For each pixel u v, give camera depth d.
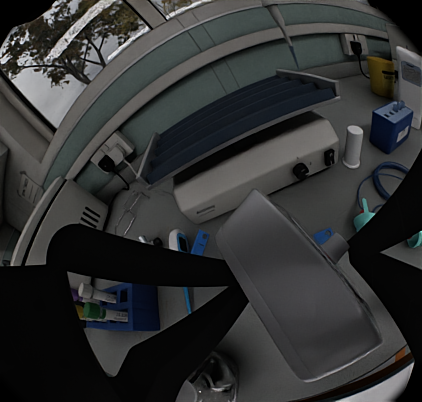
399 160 0.109
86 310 0.124
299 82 0.151
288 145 0.164
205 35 0.229
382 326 0.057
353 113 0.197
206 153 0.167
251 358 0.114
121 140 0.402
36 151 0.366
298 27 0.173
